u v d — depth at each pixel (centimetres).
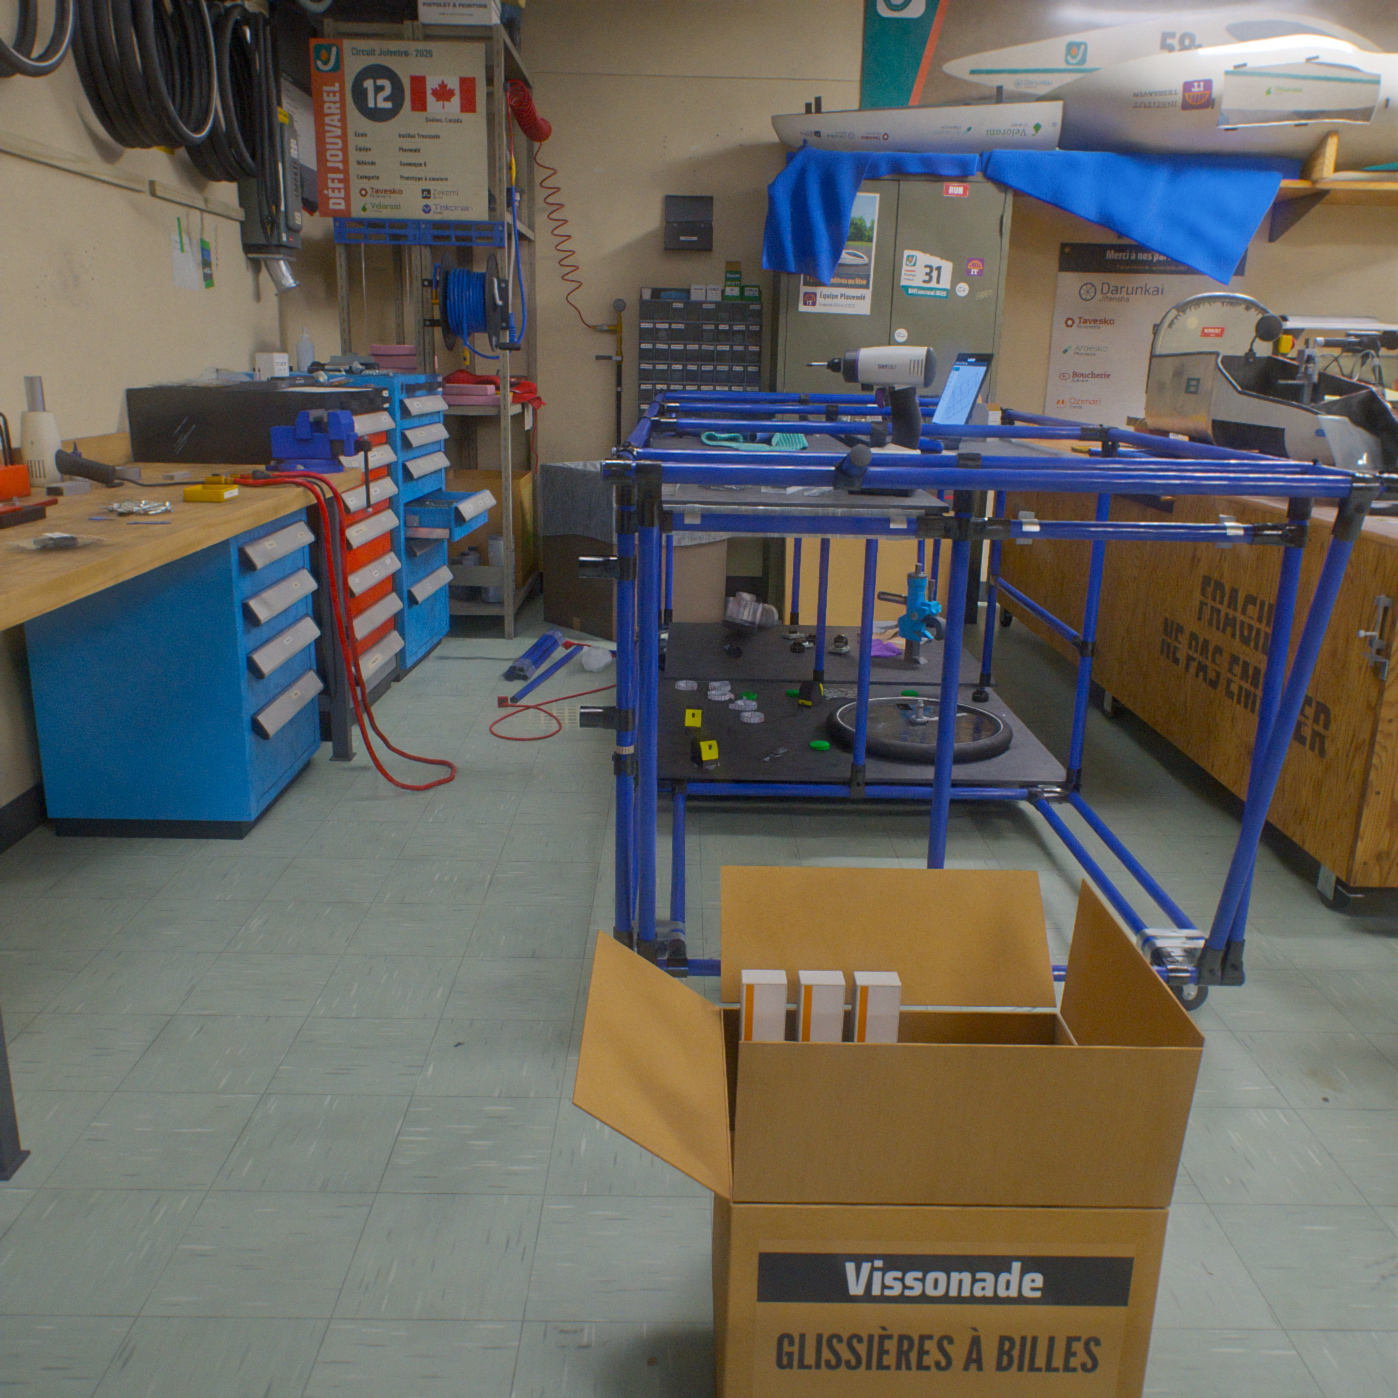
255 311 434.8
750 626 431.1
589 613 501.2
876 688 372.1
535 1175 173.4
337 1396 136.3
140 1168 173.0
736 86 528.9
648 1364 141.5
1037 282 551.4
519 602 511.1
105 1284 151.6
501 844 288.6
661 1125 117.7
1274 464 184.6
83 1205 165.3
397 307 545.2
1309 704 263.5
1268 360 348.2
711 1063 134.7
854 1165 112.2
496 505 525.0
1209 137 481.9
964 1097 109.5
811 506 189.5
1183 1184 174.7
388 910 253.6
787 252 494.1
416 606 433.2
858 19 522.4
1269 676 193.5
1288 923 257.2
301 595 308.2
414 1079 195.4
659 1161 177.0
